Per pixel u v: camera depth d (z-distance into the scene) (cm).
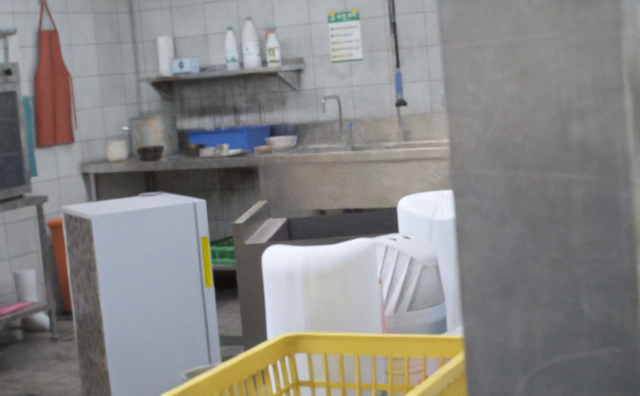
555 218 77.3
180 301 458.5
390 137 705.4
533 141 77.3
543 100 76.7
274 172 668.0
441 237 207.5
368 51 707.4
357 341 154.7
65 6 724.2
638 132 75.8
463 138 79.6
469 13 78.3
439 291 193.1
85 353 477.9
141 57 783.8
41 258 697.9
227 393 151.4
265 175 670.9
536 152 77.3
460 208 80.3
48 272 631.9
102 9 756.3
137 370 452.2
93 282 452.3
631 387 76.3
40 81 698.7
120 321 448.4
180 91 772.8
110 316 446.6
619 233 75.4
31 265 690.0
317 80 725.6
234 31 748.4
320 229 338.5
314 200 658.4
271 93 741.6
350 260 164.3
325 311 163.0
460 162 79.9
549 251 77.7
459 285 81.1
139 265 450.6
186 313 459.8
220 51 755.0
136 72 786.4
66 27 724.5
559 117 76.3
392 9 661.7
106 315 445.9
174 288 457.2
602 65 74.6
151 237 452.2
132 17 783.2
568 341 77.9
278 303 165.5
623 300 75.8
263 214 329.2
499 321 80.0
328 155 649.5
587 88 75.2
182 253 457.9
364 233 337.4
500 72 77.8
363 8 705.4
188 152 710.8
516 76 77.3
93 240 444.7
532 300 78.7
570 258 77.1
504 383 80.4
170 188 786.0
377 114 709.9
